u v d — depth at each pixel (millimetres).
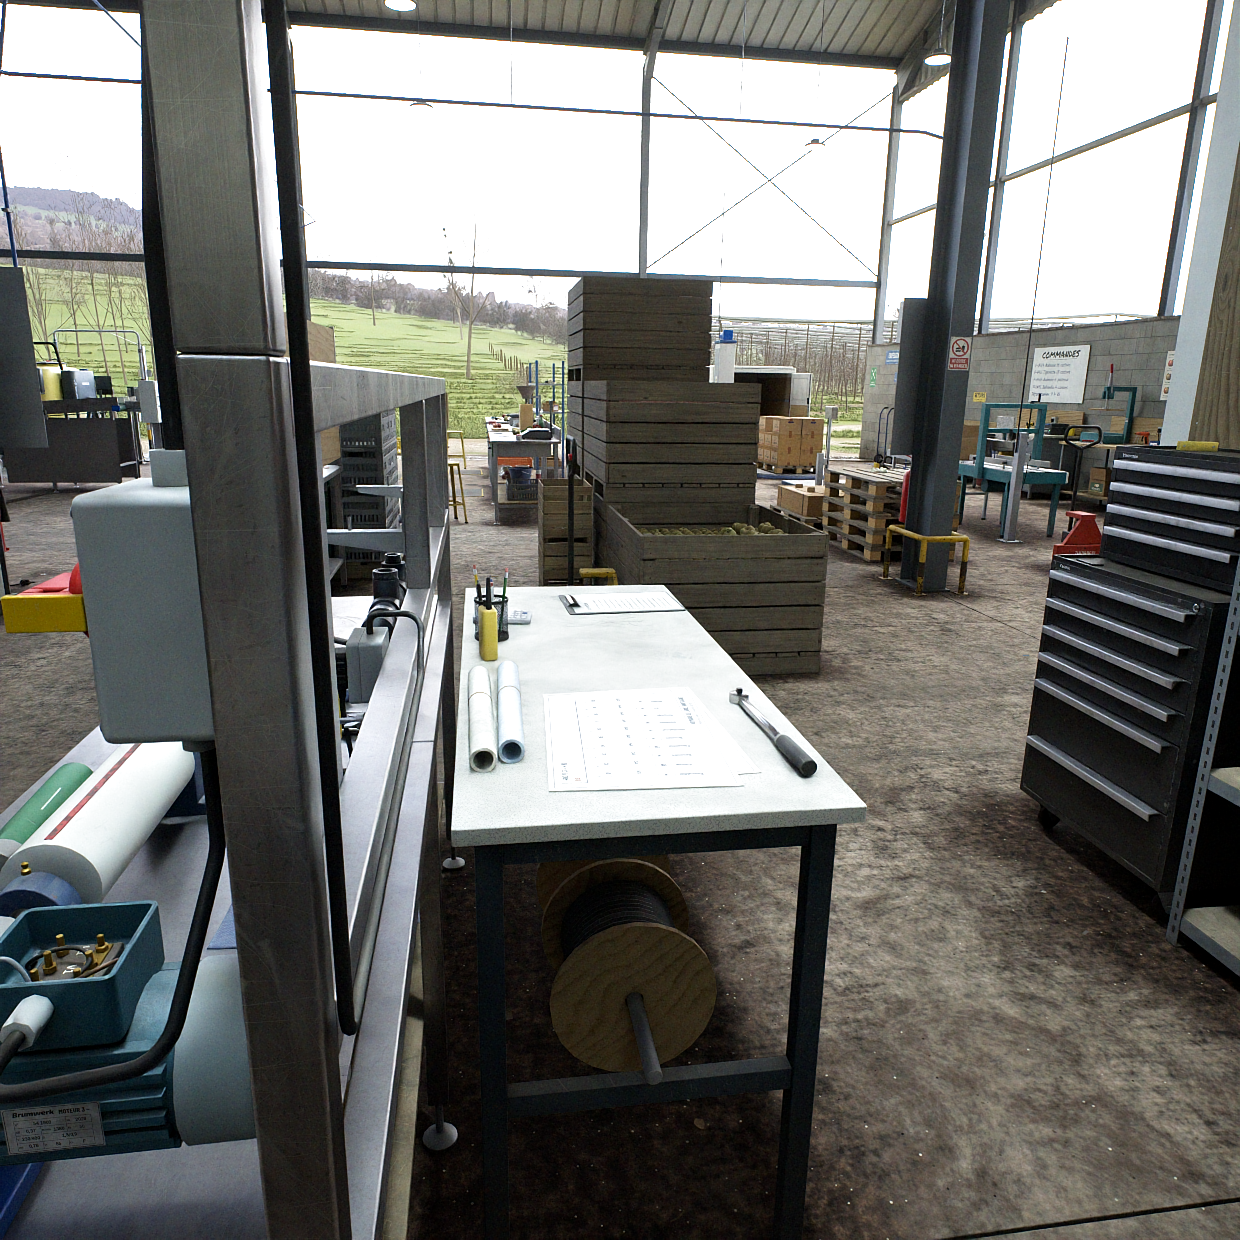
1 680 4496
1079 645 2786
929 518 6881
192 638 487
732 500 5864
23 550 7840
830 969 2367
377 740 897
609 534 5569
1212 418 2894
